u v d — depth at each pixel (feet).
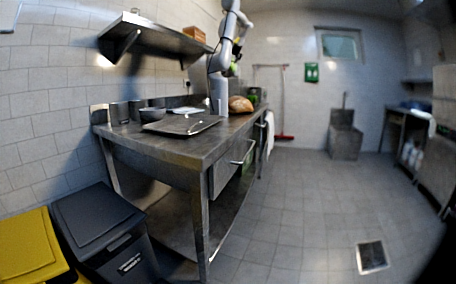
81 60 1.848
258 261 2.068
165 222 2.634
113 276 0.923
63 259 0.551
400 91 3.904
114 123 2.048
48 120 1.441
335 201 3.188
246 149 2.309
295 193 4.151
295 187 4.470
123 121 2.105
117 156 2.116
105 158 2.139
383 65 4.448
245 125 2.106
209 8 5.412
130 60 2.724
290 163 6.256
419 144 2.302
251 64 8.679
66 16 1.426
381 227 1.358
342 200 3.099
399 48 3.430
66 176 1.636
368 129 5.502
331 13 5.634
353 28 5.145
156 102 2.756
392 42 3.689
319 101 7.021
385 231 1.153
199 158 1.073
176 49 3.462
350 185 3.612
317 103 7.096
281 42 7.568
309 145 7.578
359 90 5.635
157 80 3.435
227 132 1.684
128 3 2.408
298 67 7.353
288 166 6.017
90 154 2.073
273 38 7.749
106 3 1.992
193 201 1.267
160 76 3.510
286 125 8.169
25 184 0.975
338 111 6.473
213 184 1.288
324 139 7.076
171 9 3.557
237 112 2.758
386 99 4.625
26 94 1.105
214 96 2.460
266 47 8.056
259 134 5.470
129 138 1.508
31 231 0.584
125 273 1.080
